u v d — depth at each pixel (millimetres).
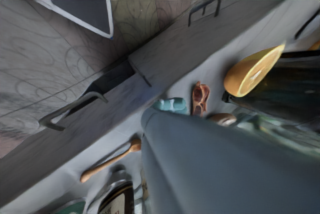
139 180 316
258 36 158
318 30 239
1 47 543
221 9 282
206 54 140
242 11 196
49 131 220
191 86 151
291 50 248
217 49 136
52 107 740
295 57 185
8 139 764
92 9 452
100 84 644
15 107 675
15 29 526
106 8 467
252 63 137
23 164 161
